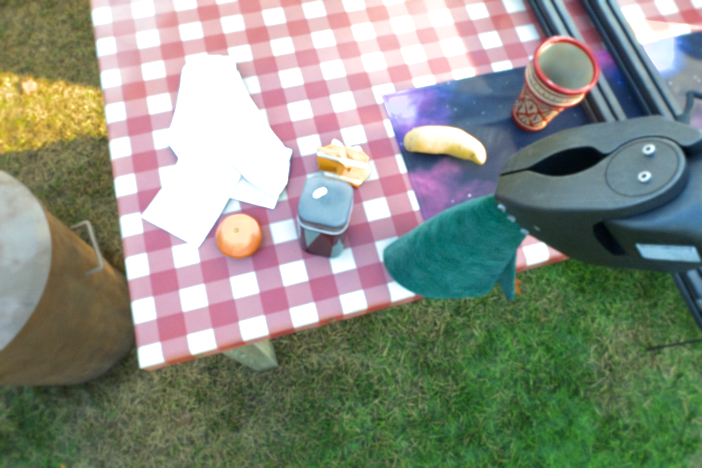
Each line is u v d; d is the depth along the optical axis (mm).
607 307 1546
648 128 291
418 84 712
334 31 734
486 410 1426
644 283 1582
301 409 1391
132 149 652
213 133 658
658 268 310
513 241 427
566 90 583
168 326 581
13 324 846
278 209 637
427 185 660
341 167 627
